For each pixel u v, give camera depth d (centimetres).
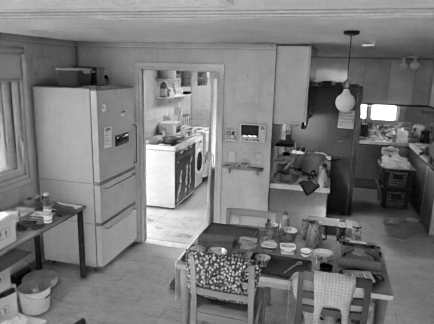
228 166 439.6
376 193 725.1
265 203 448.6
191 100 863.7
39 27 296.3
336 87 574.7
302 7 171.2
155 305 367.7
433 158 574.9
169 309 362.2
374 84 736.9
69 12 203.8
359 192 728.5
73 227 420.6
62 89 391.6
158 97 686.0
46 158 411.9
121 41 441.9
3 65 362.2
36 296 344.1
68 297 376.7
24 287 359.5
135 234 489.1
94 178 402.5
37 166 420.2
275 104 426.5
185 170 642.0
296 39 350.3
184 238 513.4
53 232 428.2
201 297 295.4
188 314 298.8
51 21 252.5
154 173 608.5
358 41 355.7
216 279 267.2
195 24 249.0
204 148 751.7
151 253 469.8
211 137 459.1
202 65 434.2
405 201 639.7
